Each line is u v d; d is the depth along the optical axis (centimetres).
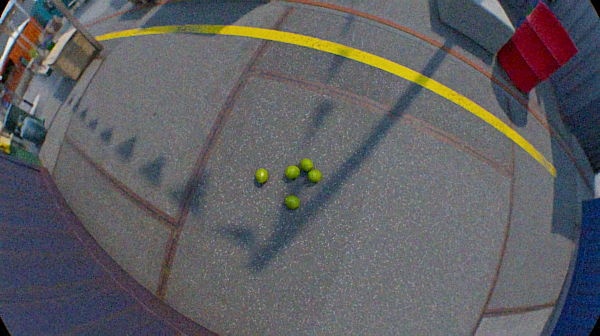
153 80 120.1
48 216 66.4
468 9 97.5
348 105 108.4
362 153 101.9
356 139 103.7
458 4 99.5
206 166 103.0
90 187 102.8
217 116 109.6
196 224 96.1
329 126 105.8
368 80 112.1
